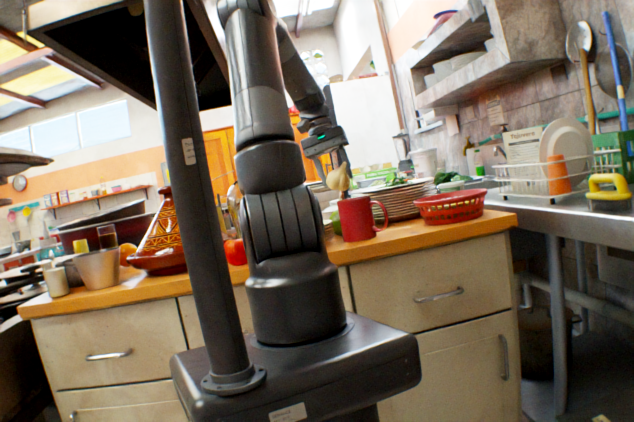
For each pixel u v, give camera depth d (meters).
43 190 7.031
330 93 4.429
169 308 1.098
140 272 1.332
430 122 3.831
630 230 0.741
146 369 1.105
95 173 7.063
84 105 6.982
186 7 2.688
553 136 1.175
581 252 1.832
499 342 1.146
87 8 1.807
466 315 1.136
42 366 1.207
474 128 2.895
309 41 7.102
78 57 2.337
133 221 2.671
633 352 1.527
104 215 2.568
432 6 3.093
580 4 1.534
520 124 2.293
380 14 4.331
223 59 3.116
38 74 5.592
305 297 0.739
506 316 1.142
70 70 5.741
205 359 0.754
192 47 3.302
